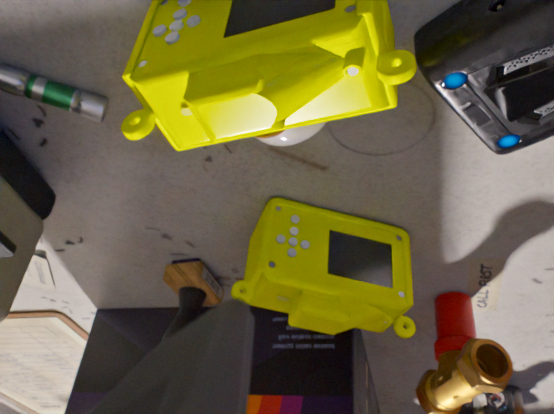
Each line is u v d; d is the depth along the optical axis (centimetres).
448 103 24.1
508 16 20.7
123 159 33.2
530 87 22.6
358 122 29.1
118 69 27.7
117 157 33.1
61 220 39.1
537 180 31.4
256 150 31.5
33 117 31.0
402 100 27.6
